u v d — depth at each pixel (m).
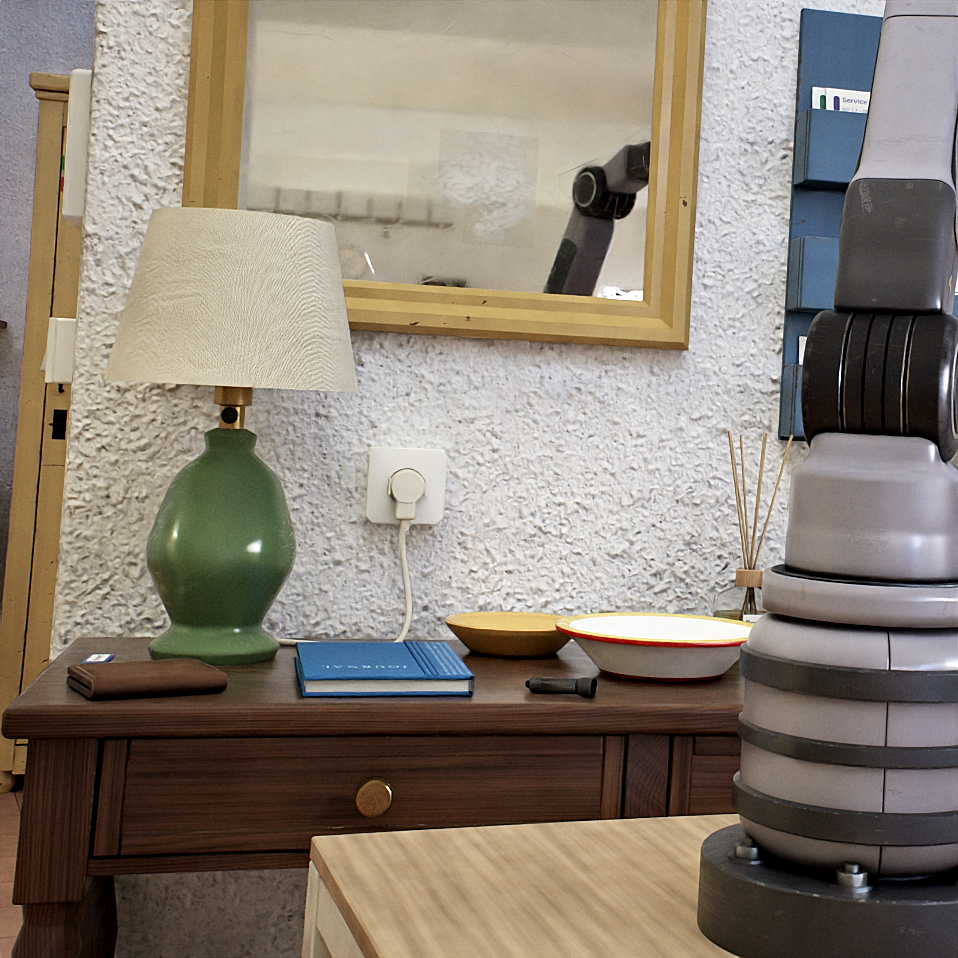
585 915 1.071
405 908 1.070
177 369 1.606
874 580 1.030
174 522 1.660
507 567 1.940
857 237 1.093
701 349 2.003
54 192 4.612
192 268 1.629
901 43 1.173
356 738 1.504
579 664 1.764
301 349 1.648
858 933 0.975
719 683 1.687
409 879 1.134
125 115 1.851
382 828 1.508
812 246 1.967
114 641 1.785
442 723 1.500
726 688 1.658
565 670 1.720
